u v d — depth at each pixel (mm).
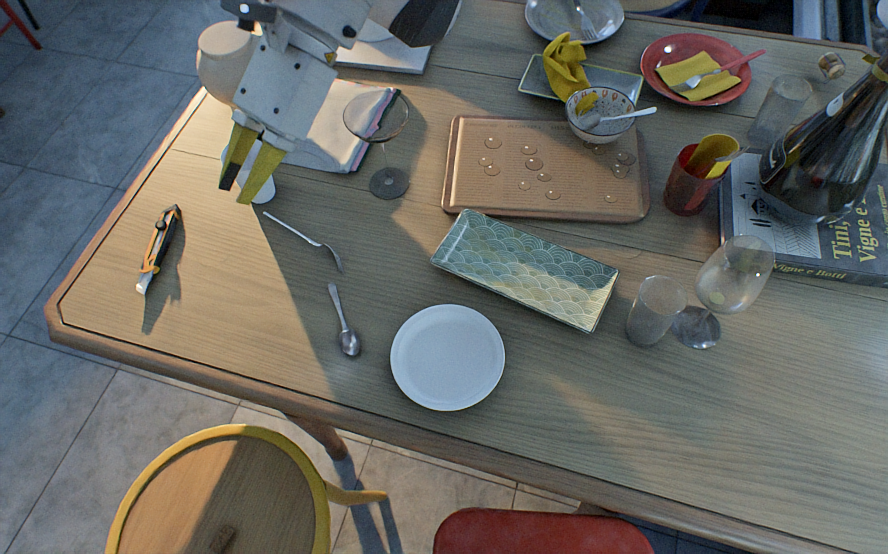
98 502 1547
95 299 981
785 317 900
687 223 999
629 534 1019
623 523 1030
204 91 1234
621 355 882
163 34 2562
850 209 890
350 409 860
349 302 953
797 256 921
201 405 1672
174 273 1000
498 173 1063
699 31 1252
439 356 896
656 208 1019
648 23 1274
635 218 997
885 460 785
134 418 1662
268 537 1051
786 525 751
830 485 773
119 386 1715
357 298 956
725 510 764
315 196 1072
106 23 2623
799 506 761
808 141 852
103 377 1732
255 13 524
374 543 1461
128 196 1095
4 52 2553
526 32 1280
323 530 1052
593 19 1279
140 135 2248
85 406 1688
